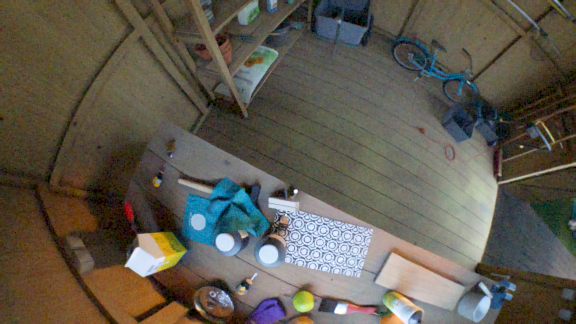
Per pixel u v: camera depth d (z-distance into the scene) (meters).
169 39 0.881
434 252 1.402
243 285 0.574
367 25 1.313
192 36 0.793
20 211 0.229
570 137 0.495
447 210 1.477
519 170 1.166
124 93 0.791
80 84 0.481
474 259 1.347
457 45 1.363
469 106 1.714
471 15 0.930
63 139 0.479
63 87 0.395
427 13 1.277
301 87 1.731
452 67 1.676
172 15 0.774
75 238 0.352
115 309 0.305
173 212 0.652
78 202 0.615
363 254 0.612
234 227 0.547
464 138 1.479
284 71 1.774
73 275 0.288
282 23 1.592
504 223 1.401
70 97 0.455
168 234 0.567
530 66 0.789
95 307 0.270
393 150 1.600
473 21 0.968
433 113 1.680
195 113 1.562
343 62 1.796
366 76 1.760
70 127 0.496
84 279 0.295
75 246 0.327
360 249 0.616
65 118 0.468
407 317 0.393
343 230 0.631
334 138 1.626
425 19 1.362
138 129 1.029
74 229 0.452
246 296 0.590
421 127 1.646
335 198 1.527
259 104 1.700
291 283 0.600
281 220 0.636
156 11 0.609
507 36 0.791
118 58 0.605
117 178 0.985
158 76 0.980
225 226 0.543
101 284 0.341
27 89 0.235
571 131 0.504
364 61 1.803
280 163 1.589
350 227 0.632
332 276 0.603
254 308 0.583
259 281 0.602
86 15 0.323
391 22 1.678
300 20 1.804
